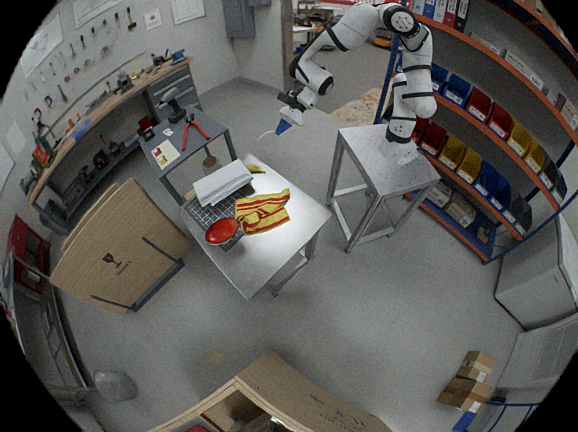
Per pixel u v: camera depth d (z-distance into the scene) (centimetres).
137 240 95.1
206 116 97.3
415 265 131.9
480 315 101.7
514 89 63.0
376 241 143.5
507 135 70.0
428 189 91.8
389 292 122.6
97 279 75.4
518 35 31.5
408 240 143.0
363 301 120.5
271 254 69.7
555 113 28.3
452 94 81.4
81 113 117.3
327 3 477.6
